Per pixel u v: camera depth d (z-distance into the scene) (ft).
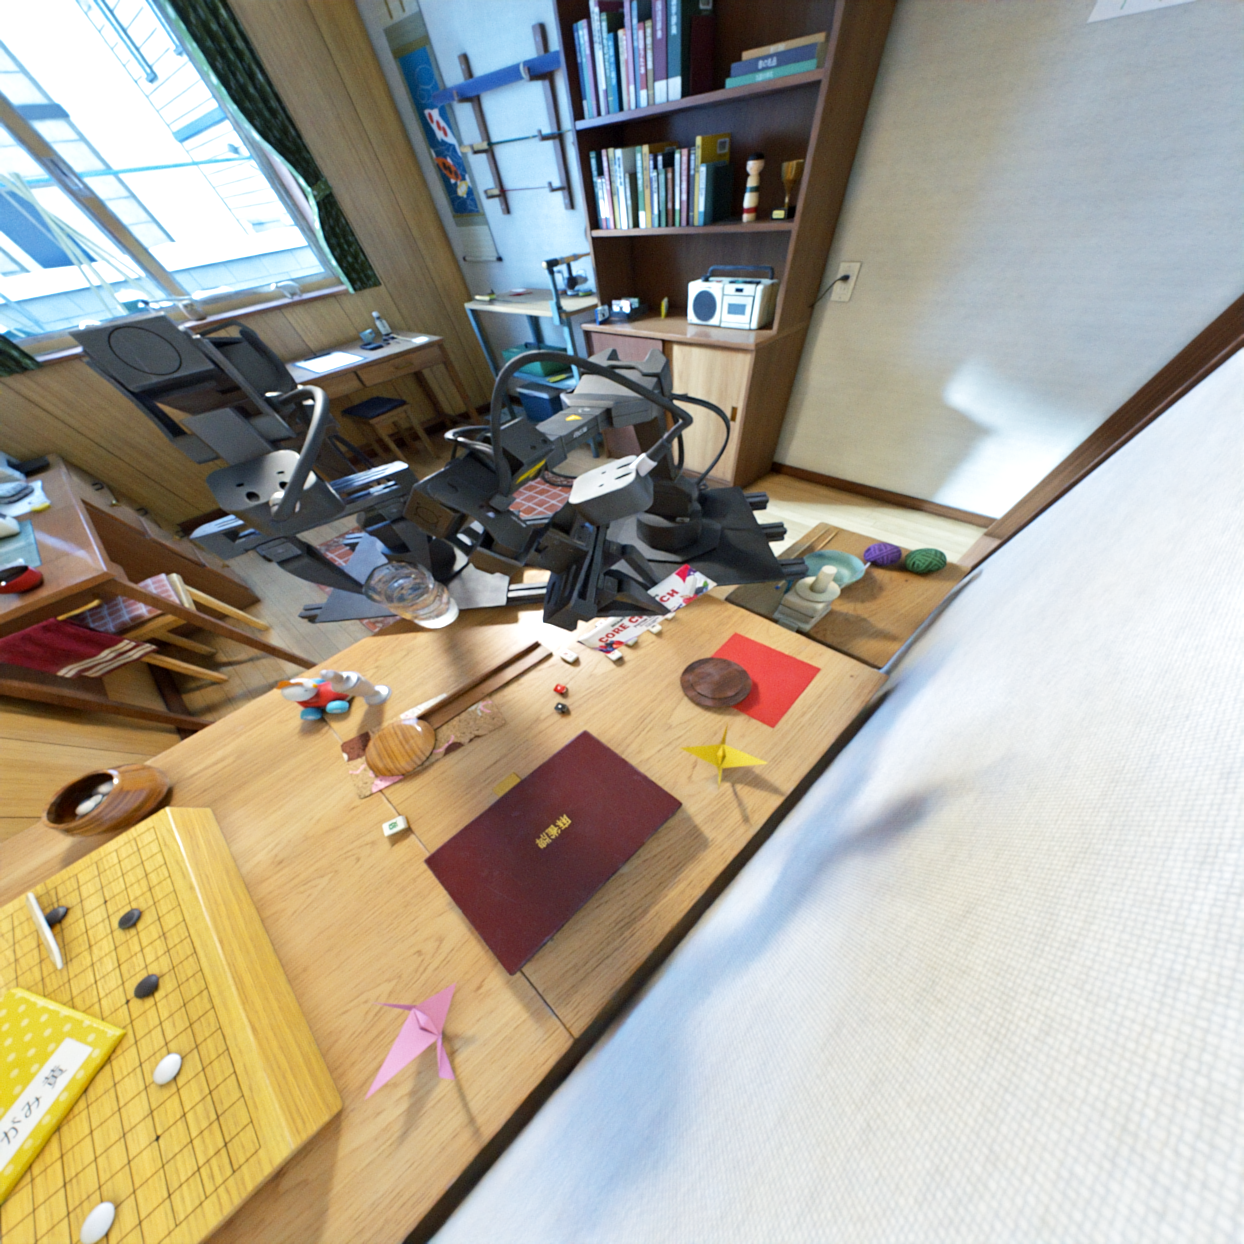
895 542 5.931
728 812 1.718
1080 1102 0.278
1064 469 4.681
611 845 1.536
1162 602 0.690
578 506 0.808
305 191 6.271
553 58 4.619
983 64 3.188
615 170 4.677
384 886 1.666
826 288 4.900
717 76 4.048
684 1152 0.565
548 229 6.509
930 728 1.138
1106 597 0.885
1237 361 1.662
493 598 2.528
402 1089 1.286
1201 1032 0.258
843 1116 0.413
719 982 0.927
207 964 1.398
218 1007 1.319
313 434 0.601
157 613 4.409
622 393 1.386
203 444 0.751
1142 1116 0.250
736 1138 0.507
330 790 1.960
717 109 4.228
